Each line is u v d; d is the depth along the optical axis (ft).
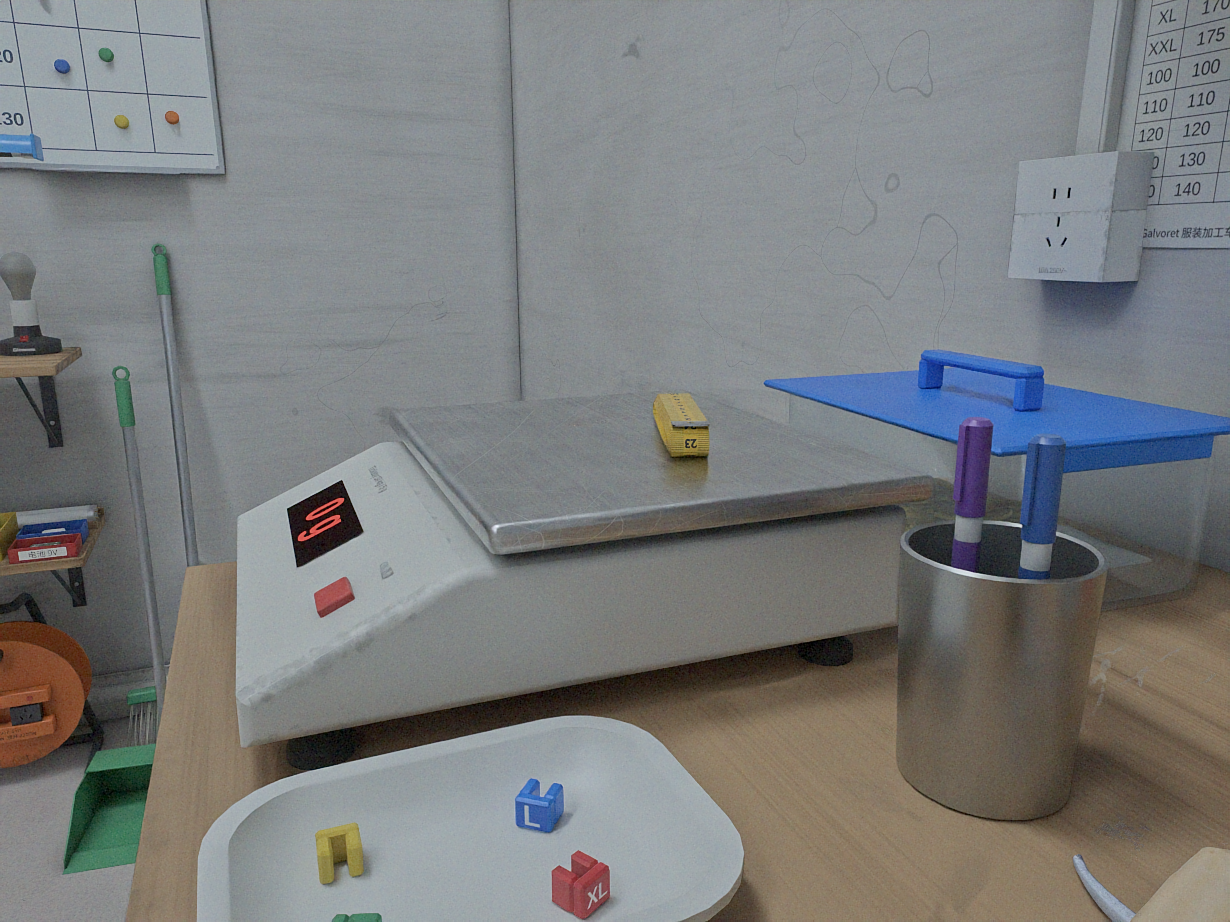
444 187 6.702
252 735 1.181
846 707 1.406
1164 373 2.131
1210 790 1.205
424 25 6.426
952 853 1.079
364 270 6.625
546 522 1.239
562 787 1.120
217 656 1.589
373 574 1.354
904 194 2.890
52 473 6.196
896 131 2.900
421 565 1.313
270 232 6.353
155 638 5.460
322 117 6.317
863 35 3.011
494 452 1.619
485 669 1.277
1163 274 2.113
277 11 6.091
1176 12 2.035
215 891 0.919
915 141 2.824
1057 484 1.071
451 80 6.565
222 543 6.679
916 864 1.060
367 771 1.118
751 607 1.418
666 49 4.343
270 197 6.307
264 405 6.578
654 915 0.880
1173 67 2.049
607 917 0.960
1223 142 1.962
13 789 5.823
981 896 1.011
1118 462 1.645
